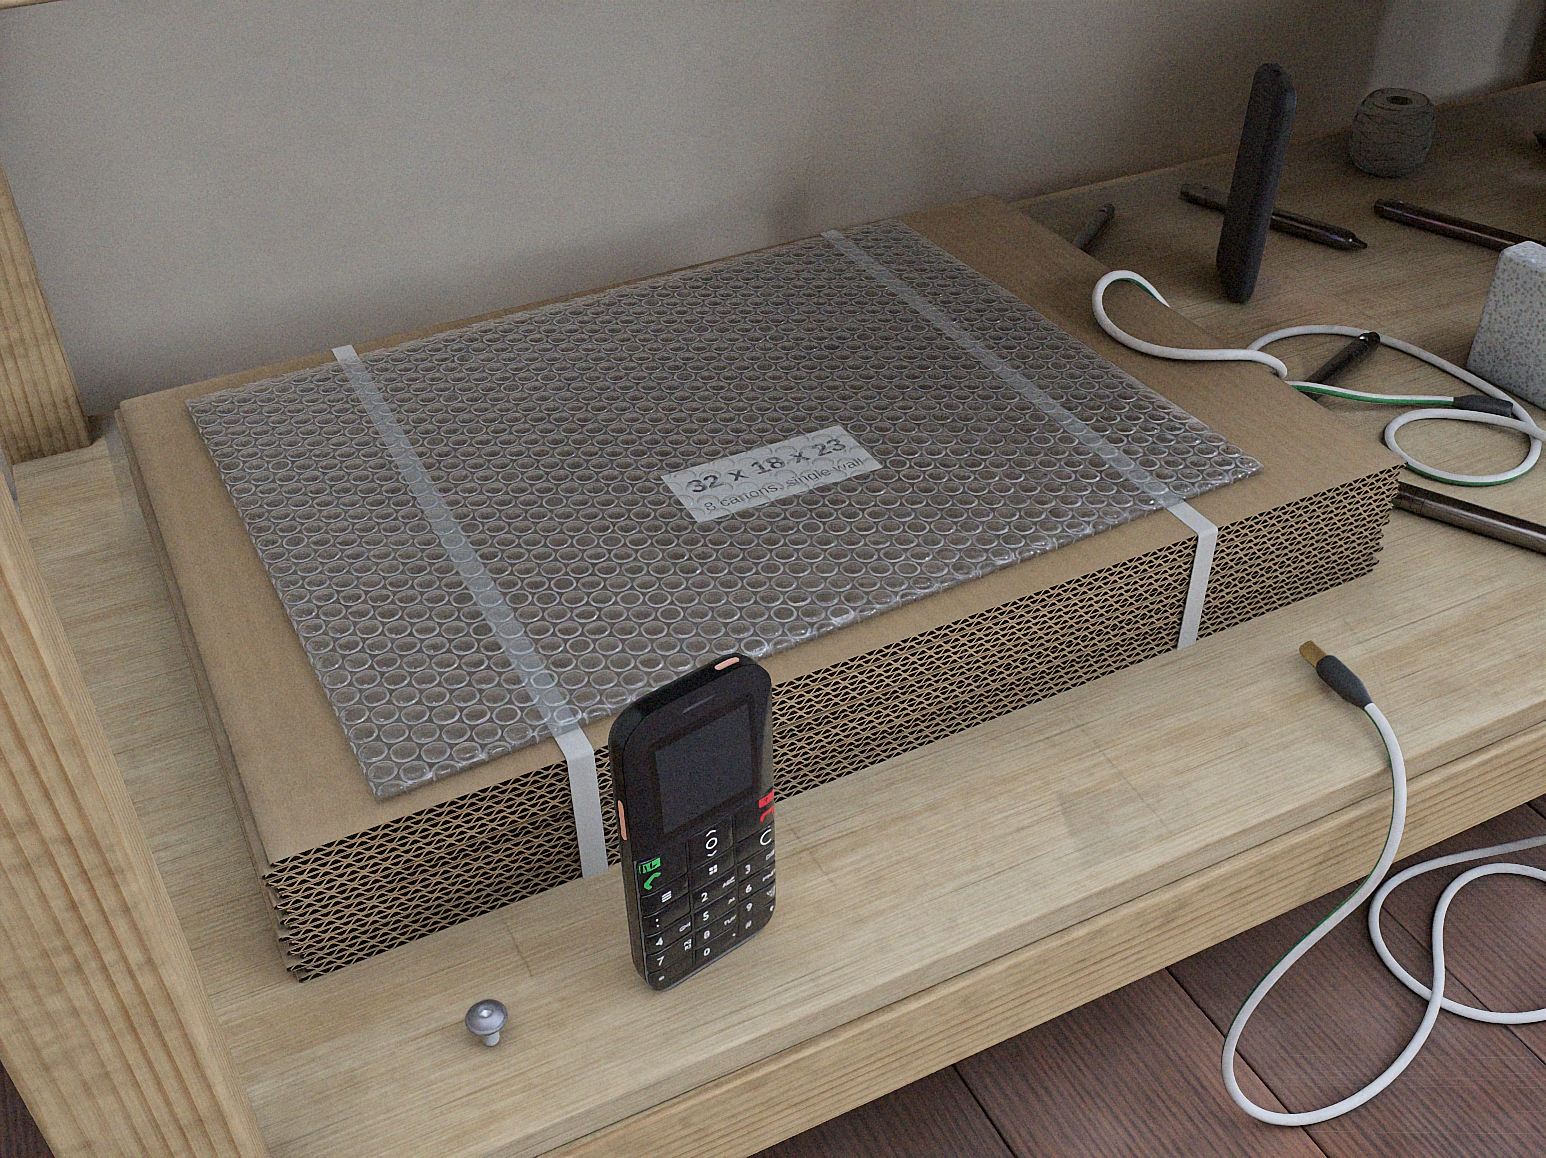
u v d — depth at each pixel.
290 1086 0.497
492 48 0.873
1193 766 0.609
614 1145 0.502
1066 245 0.845
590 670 0.566
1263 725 0.627
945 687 0.606
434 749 0.533
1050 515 0.639
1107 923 0.568
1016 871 0.566
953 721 0.621
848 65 0.983
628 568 0.615
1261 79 0.863
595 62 0.905
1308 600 0.692
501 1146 0.481
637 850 0.474
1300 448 0.678
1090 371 0.734
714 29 0.928
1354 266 0.957
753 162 0.991
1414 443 0.794
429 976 0.532
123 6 0.775
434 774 0.523
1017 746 0.619
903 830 0.584
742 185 0.997
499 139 0.905
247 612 0.595
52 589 0.711
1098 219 0.987
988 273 0.818
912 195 1.063
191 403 0.722
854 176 1.032
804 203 1.026
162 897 0.384
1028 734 0.625
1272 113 0.842
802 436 0.690
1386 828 0.628
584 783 0.538
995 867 0.568
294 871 0.500
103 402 0.886
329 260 0.900
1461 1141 0.695
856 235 0.859
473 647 0.577
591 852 0.560
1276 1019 0.749
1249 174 0.881
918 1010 0.541
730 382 0.731
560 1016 0.518
